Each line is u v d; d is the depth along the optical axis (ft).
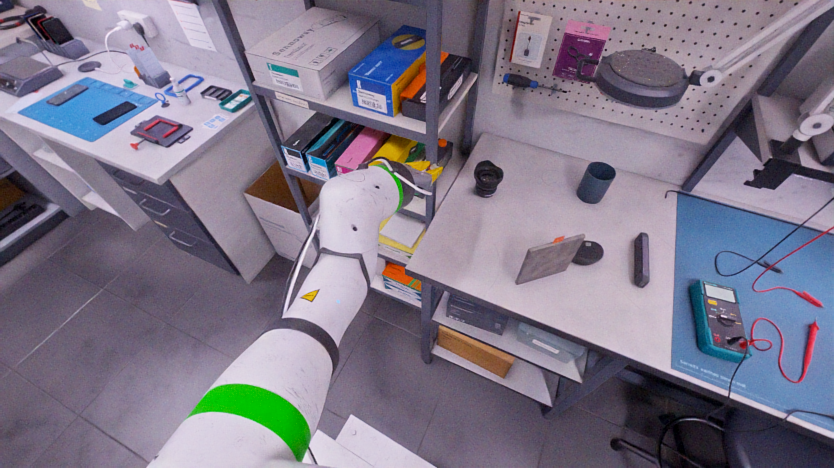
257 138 5.345
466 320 4.041
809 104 2.511
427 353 5.062
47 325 5.792
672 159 3.492
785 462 2.957
